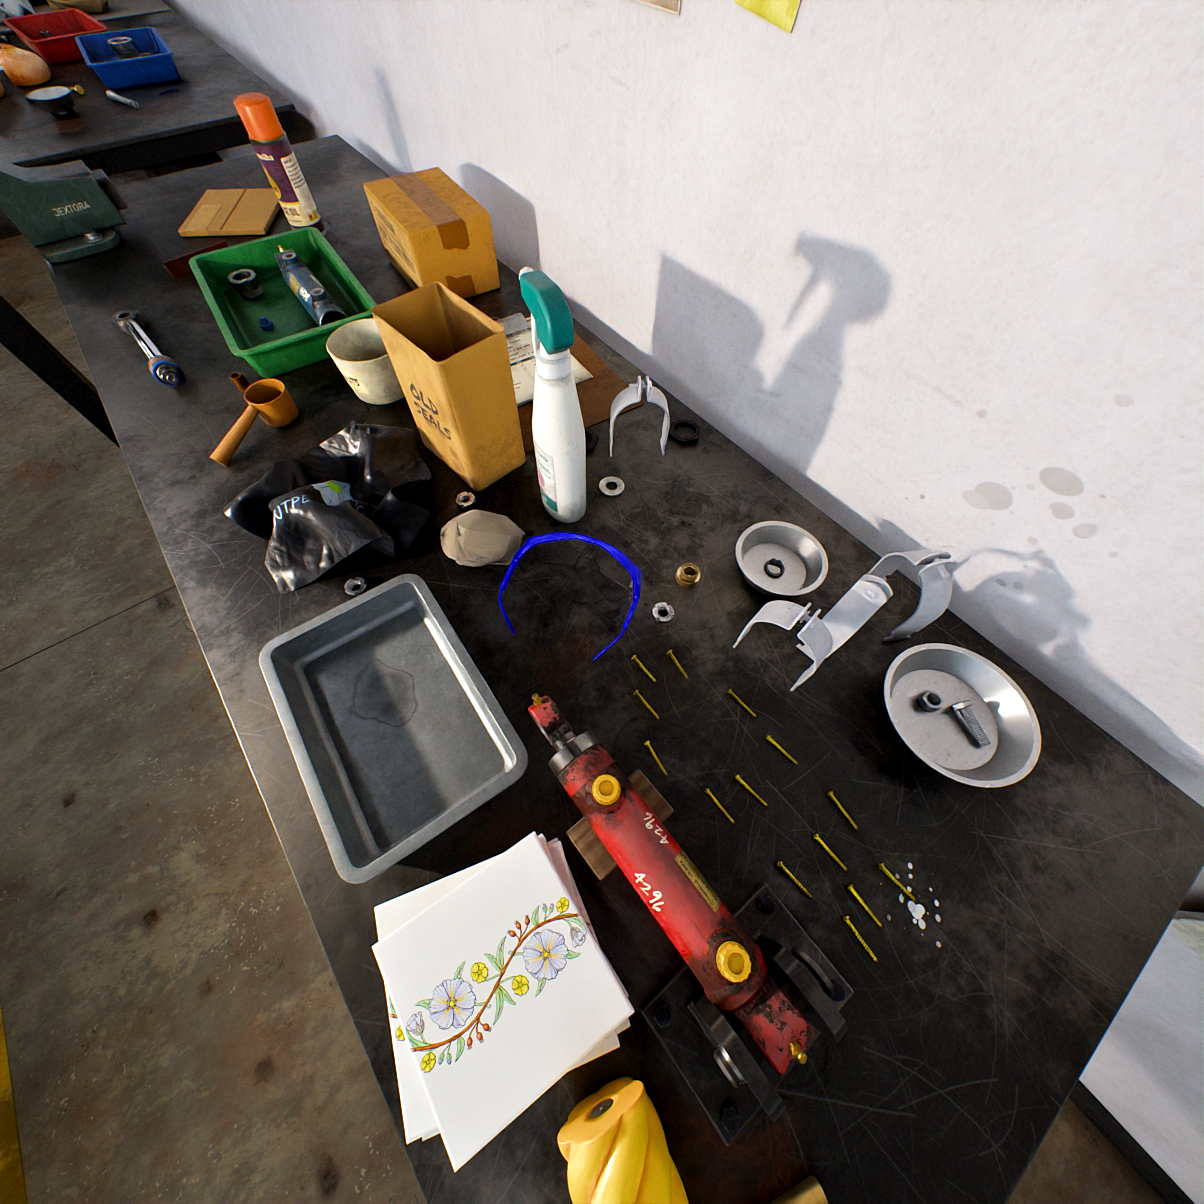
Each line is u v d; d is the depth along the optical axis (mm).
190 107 1339
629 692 511
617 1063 365
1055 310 391
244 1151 970
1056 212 362
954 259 425
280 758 474
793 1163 340
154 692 1441
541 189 808
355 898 417
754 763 475
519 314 829
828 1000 312
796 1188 328
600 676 519
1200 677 446
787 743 485
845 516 670
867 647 539
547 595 569
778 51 445
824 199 480
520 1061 334
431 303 567
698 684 516
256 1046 1049
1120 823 451
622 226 710
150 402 732
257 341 803
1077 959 399
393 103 1038
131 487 1841
